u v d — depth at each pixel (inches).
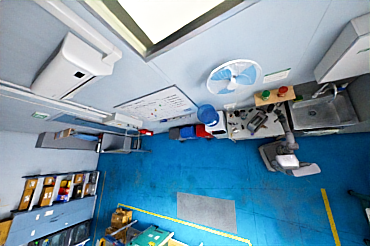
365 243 57.97
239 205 87.08
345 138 69.60
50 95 42.64
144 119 92.99
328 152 71.60
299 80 47.52
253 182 86.22
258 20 26.57
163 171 127.05
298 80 47.51
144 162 143.71
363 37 24.89
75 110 74.55
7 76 43.59
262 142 89.31
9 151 124.52
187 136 101.74
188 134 99.89
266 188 81.84
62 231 137.16
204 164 107.03
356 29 25.65
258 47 33.09
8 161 123.30
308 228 68.42
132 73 42.69
